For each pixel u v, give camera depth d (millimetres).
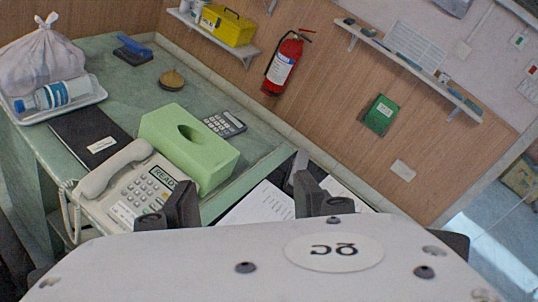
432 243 66
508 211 3085
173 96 1002
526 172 3374
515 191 3531
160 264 64
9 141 837
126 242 80
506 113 1542
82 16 1951
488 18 1411
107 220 595
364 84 1932
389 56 1607
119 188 644
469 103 1512
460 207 1878
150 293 52
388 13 1690
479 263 2198
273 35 2120
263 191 818
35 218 997
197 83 2479
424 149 1883
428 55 1634
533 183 3361
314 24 1941
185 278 57
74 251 76
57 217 913
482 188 1756
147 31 2581
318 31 1947
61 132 705
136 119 863
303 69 2109
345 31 1859
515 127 1539
